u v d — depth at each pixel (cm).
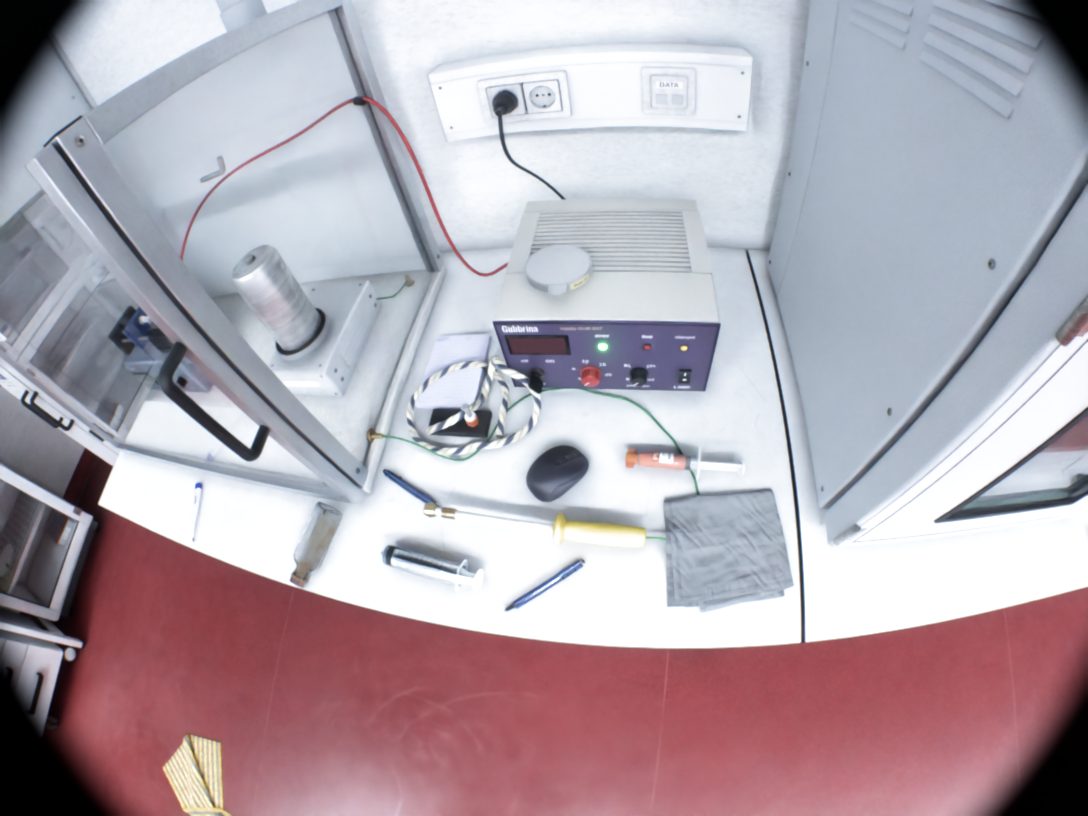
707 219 83.2
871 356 40.8
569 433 68.1
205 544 63.7
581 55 53.5
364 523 63.6
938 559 46.7
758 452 61.9
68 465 161.4
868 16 27.9
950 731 73.6
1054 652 73.1
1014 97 14.6
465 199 86.3
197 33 50.2
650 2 49.7
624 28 54.1
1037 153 14.1
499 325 60.4
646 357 62.4
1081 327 13.2
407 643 119.0
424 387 74.3
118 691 104.5
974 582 43.0
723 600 50.8
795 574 51.0
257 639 120.8
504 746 98.9
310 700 108.4
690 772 88.0
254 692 109.3
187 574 136.3
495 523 58.6
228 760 93.5
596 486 62.8
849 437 45.9
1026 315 17.7
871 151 35.3
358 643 119.6
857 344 44.1
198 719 101.6
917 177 28.2
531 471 61.7
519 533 60.3
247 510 67.0
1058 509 36.8
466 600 55.6
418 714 105.8
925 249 28.9
